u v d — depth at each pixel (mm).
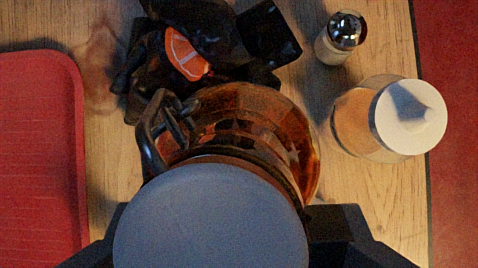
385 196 391
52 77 402
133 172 404
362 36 306
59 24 404
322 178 394
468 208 668
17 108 407
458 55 661
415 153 220
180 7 326
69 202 405
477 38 658
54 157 406
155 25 369
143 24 381
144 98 354
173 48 329
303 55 391
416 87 218
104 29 401
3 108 408
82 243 389
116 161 405
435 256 674
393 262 79
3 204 411
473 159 665
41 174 407
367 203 392
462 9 658
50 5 404
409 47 385
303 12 390
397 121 218
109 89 376
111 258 81
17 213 410
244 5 389
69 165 403
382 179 390
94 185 407
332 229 90
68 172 404
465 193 668
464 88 663
